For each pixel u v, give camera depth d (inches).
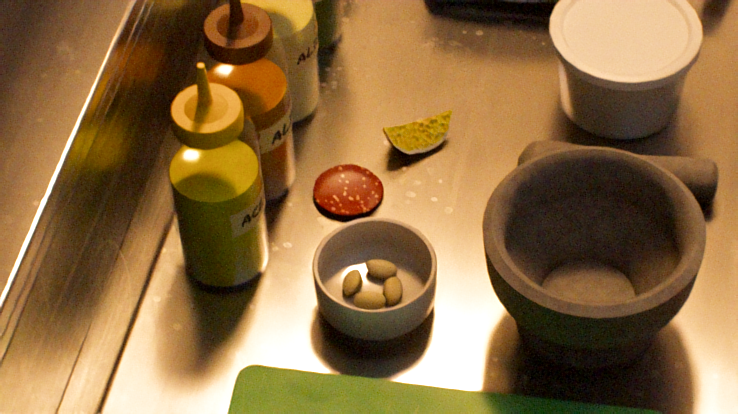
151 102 52.78
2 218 44.35
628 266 53.20
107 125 49.09
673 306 49.68
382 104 59.33
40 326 46.06
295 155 57.98
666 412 51.48
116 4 49.09
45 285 46.00
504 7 62.12
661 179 51.71
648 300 48.90
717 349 52.84
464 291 54.39
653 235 52.64
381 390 51.55
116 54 48.30
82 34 48.38
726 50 60.62
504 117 58.86
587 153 52.33
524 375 52.41
